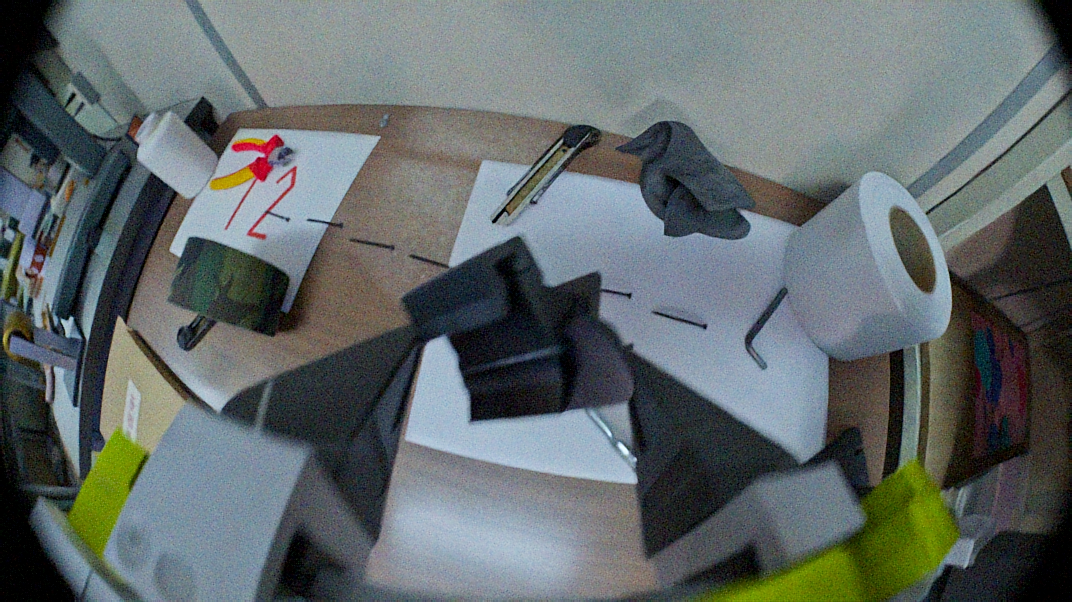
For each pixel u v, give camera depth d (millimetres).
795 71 189
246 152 314
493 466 213
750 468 50
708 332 248
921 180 203
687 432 61
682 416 67
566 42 234
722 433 61
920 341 151
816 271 222
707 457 53
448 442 217
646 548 60
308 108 336
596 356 79
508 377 79
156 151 200
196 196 293
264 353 232
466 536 194
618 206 285
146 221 284
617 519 201
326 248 267
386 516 195
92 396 158
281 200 285
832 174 267
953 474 170
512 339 79
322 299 251
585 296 104
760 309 256
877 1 97
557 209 283
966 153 136
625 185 293
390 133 314
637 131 312
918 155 184
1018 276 175
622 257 269
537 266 80
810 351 243
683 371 238
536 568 187
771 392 231
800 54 173
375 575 176
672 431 64
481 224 276
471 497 205
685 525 50
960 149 139
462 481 208
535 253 268
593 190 290
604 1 191
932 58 99
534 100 305
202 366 222
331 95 329
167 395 191
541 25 223
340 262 263
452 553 189
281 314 245
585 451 218
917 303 148
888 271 155
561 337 79
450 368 236
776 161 286
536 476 211
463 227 275
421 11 219
